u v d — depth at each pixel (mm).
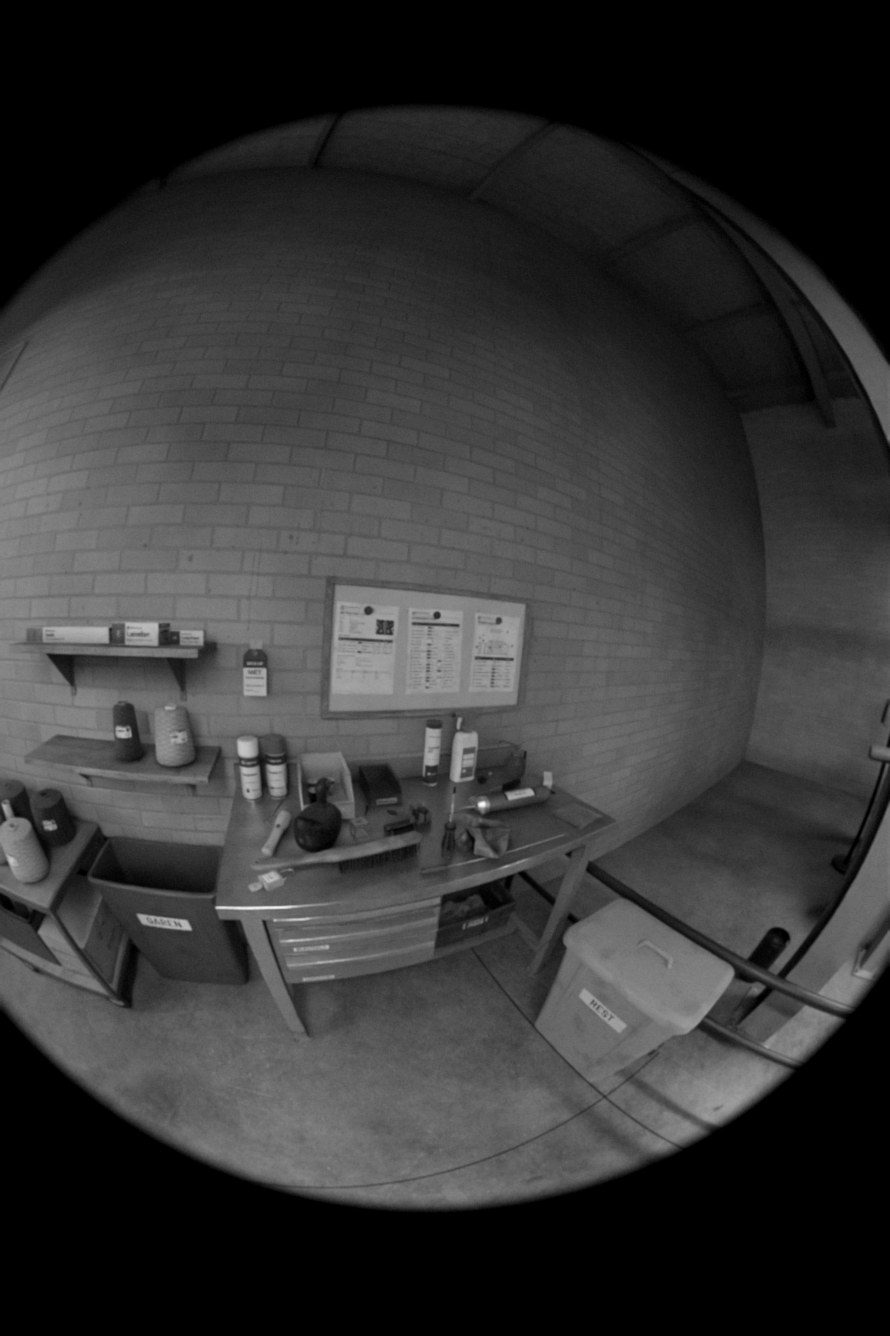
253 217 507
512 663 1359
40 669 657
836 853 950
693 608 2004
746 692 2884
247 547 946
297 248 710
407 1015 824
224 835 997
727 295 980
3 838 293
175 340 661
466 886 700
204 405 794
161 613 858
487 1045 670
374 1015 808
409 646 1181
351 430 1015
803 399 1600
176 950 685
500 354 1192
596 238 1095
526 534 1337
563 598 1451
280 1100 311
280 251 685
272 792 961
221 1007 652
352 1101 381
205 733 952
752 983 502
